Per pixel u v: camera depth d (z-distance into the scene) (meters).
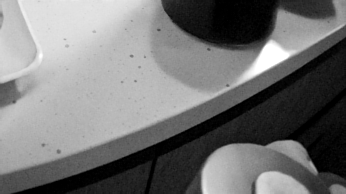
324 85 0.434
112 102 0.165
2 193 0.126
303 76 0.340
